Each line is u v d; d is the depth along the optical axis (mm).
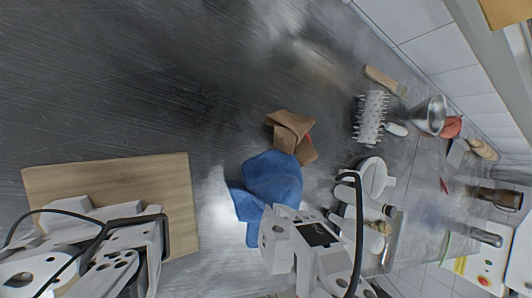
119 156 215
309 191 367
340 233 390
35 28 175
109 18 199
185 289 268
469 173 825
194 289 275
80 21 189
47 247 138
